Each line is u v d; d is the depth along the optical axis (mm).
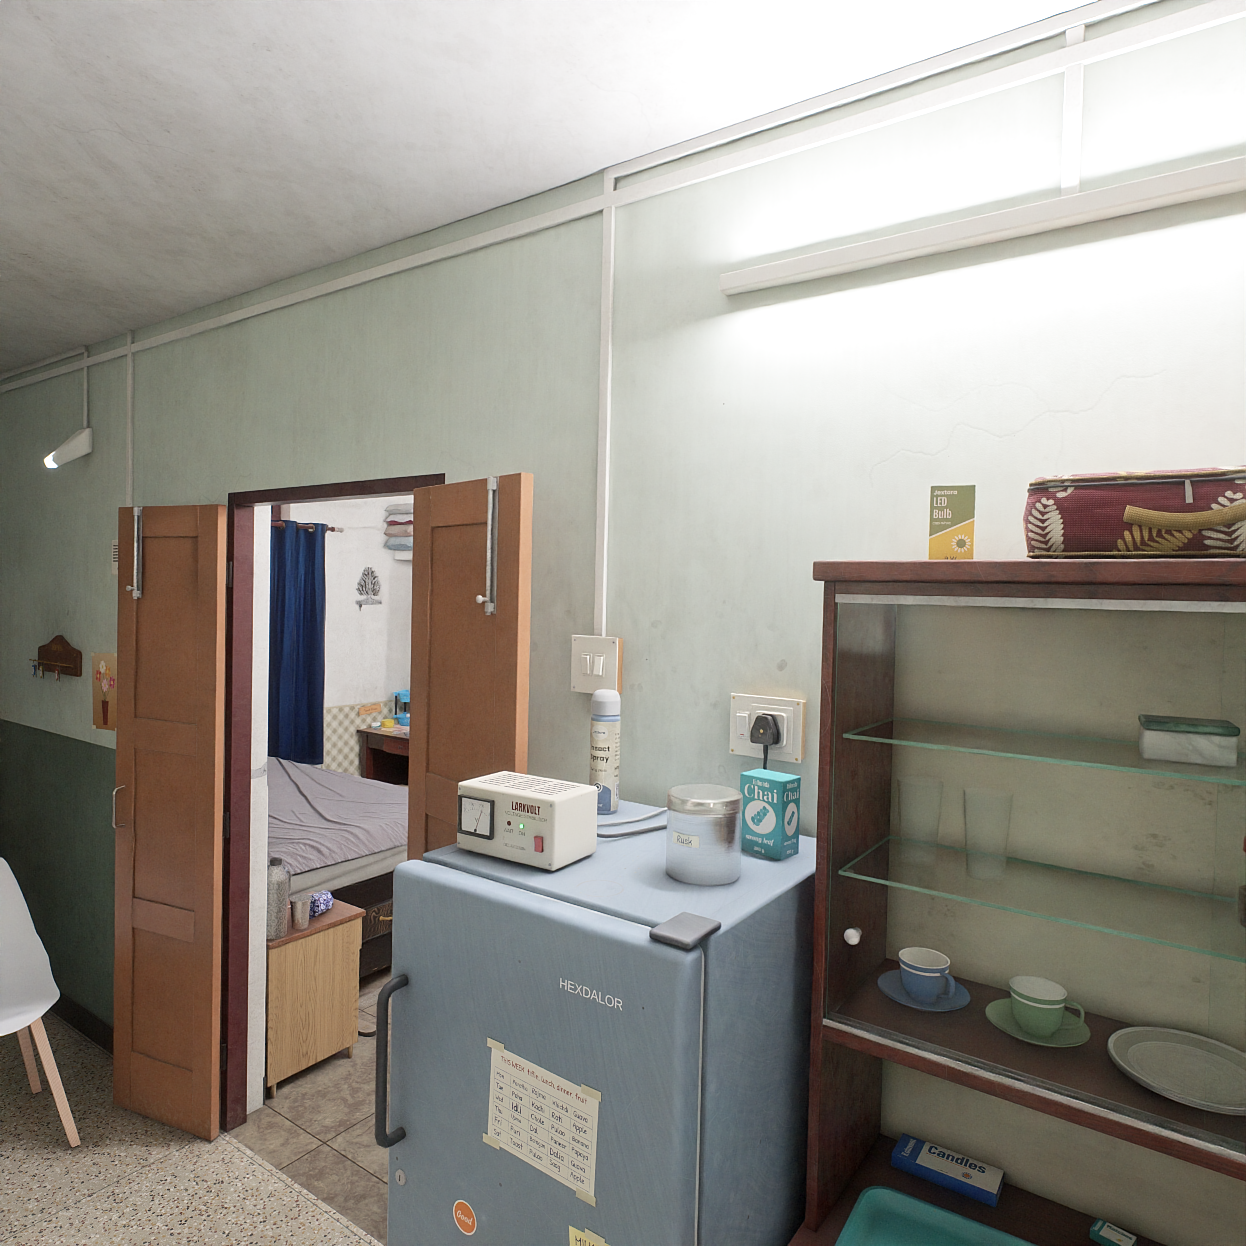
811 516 1557
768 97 1541
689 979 1021
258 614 2798
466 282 2071
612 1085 1073
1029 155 1342
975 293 1390
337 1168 2572
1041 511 1054
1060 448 1319
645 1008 1043
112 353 3121
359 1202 2432
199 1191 2461
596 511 1845
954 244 1385
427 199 1976
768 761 1610
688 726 1713
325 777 4780
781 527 1592
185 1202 2416
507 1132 1178
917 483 1446
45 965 2822
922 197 1438
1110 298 1278
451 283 2102
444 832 2007
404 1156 1305
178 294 2664
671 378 1731
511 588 1790
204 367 2774
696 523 1699
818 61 1435
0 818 3797
